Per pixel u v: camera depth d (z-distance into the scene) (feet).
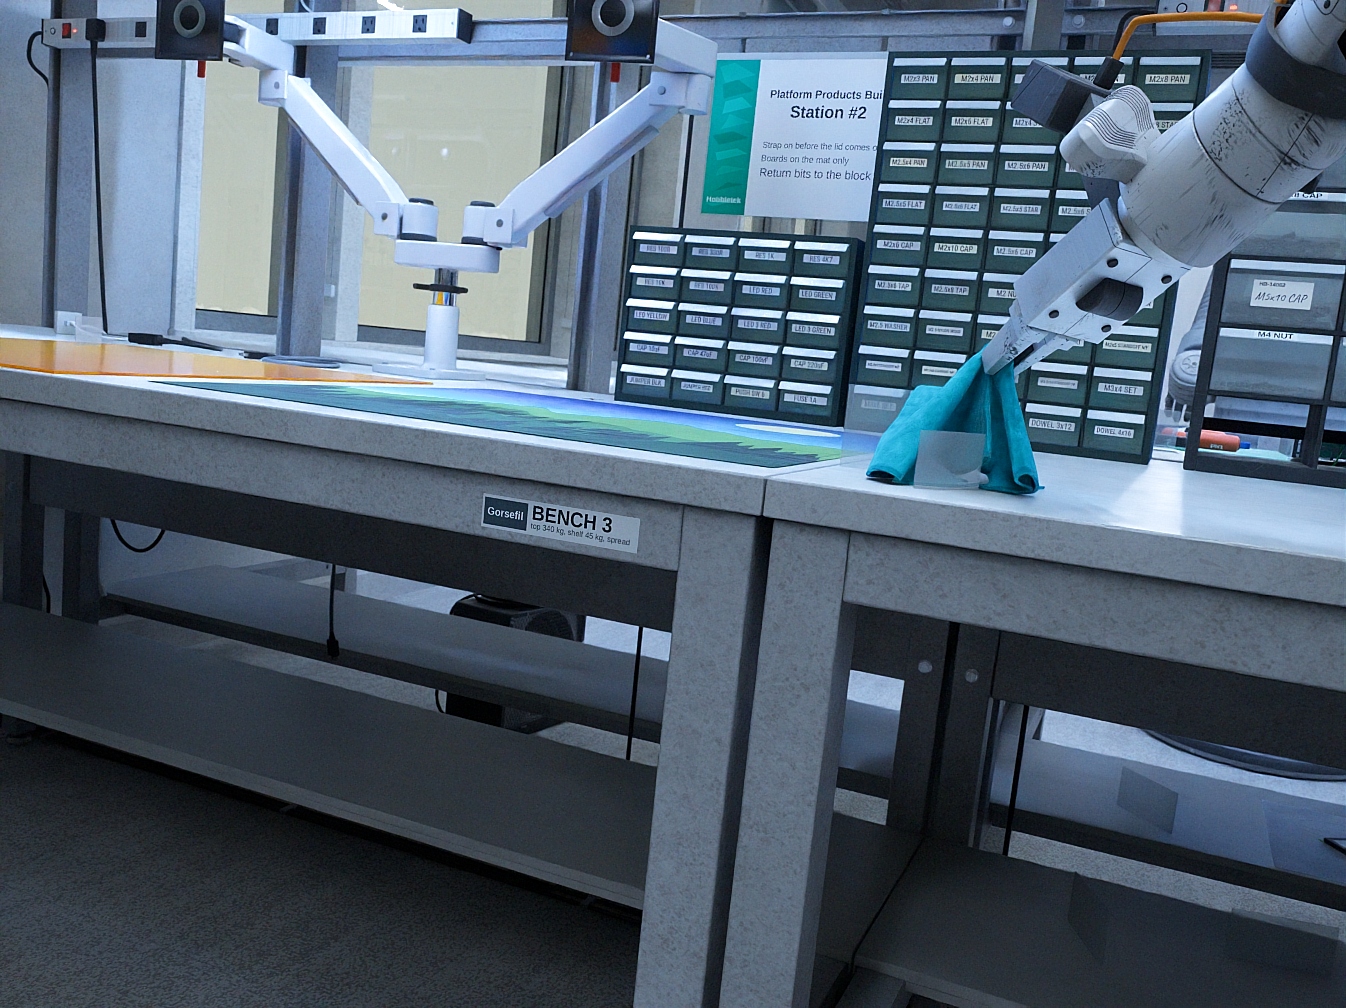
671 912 2.637
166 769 7.374
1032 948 4.233
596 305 5.840
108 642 6.825
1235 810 5.916
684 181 5.784
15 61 7.985
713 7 18.233
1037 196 4.420
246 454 3.029
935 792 5.609
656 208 18.004
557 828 4.856
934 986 3.959
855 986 3.935
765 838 2.530
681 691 2.581
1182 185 2.059
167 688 6.118
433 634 7.745
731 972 2.589
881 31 5.154
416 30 5.943
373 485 2.874
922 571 2.348
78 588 7.838
